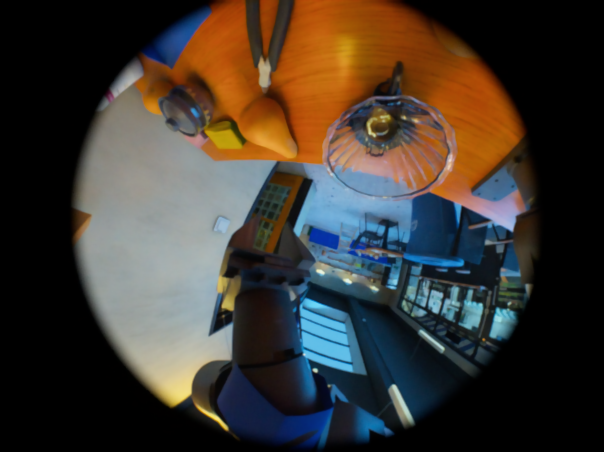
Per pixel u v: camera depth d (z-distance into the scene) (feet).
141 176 0.522
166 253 0.904
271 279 0.278
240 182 1.938
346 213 8.836
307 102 0.356
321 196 7.603
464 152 0.212
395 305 11.539
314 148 0.609
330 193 6.773
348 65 0.185
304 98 0.342
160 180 0.730
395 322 9.410
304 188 5.888
